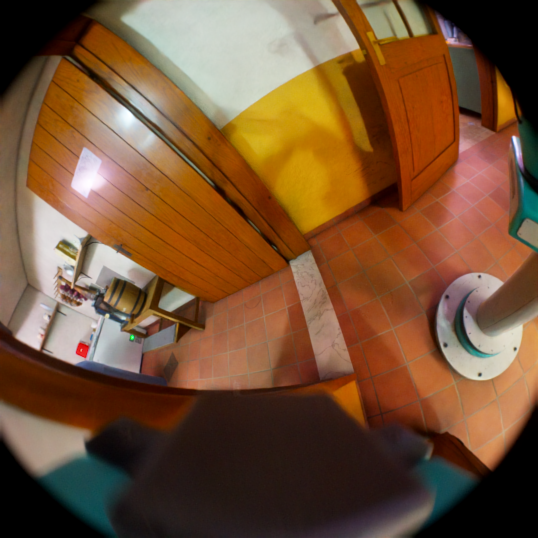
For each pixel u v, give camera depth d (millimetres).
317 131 790
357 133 786
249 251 1234
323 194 1113
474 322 386
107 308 1337
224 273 1398
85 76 258
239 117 712
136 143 592
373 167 954
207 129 653
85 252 1160
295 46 434
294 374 940
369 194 1122
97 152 557
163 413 81
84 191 683
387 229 1008
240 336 1343
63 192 634
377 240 1025
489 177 520
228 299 1660
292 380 925
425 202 878
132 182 734
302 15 291
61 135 404
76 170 577
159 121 576
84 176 620
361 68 484
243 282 1519
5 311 757
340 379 447
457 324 472
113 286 1147
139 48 322
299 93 629
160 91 472
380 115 681
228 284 1522
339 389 422
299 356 985
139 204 841
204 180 807
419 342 612
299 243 1288
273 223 1125
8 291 799
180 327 1461
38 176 483
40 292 1501
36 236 893
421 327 638
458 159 748
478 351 333
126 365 1927
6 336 52
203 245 1145
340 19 278
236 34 377
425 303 673
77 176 603
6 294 759
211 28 334
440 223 759
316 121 745
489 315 296
